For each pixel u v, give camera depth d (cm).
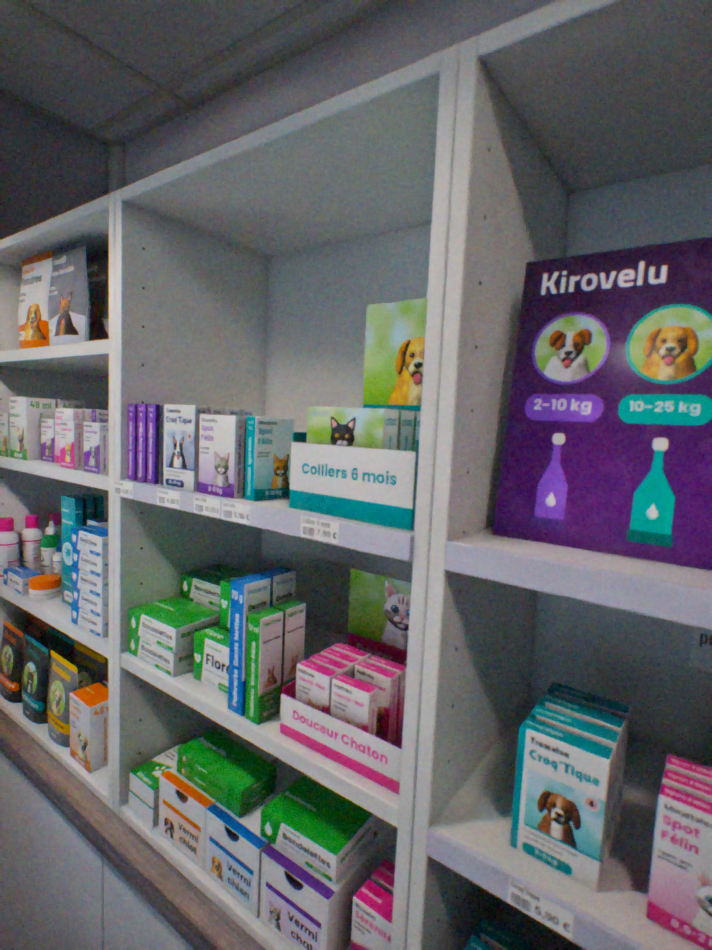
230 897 75.7
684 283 47.8
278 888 69.7
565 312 53.5
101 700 101.6
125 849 85.6
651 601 40.4
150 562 92.7
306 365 104.2
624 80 49.3
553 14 43.0
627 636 71.6
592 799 46.9
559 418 52.6
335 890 66.0
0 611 128.7
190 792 82.0
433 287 50.7
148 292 87.7
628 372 49.5
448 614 53.1
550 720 52.0
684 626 67.5
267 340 110.4
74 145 134.8
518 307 61.2
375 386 75.3
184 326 93.9
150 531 92.2
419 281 88.2
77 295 97.4
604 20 42.3
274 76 107.3
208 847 78.8
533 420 54.1
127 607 89.9
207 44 102.3
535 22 43.9
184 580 96.5
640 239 68.4
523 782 50.7
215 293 98.7
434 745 53.2
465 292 49.5
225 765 82.2
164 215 88.1
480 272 51.8
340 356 99.0
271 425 71.4
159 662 84.2
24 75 114.3
